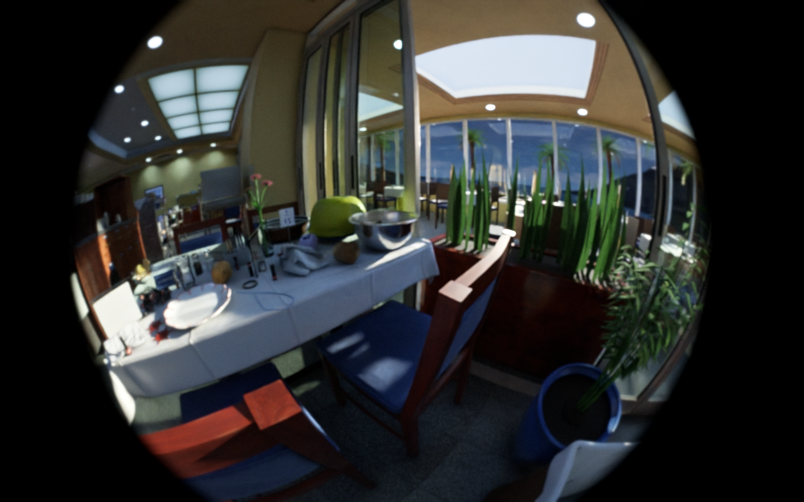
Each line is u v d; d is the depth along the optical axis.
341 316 0.540
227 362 0.298
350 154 1.233
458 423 0.647
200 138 4.039
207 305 0.353
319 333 0.491
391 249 0.753
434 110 4.600
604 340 0.503
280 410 0.090
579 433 0.202
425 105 4.259
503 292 0.908
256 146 1.465
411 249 0.779
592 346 0.554
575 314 0.638
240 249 0.655
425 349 0.286
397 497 0.294
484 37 1.346
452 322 0.242
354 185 1.271
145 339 0.164
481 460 0.418
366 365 0.554
